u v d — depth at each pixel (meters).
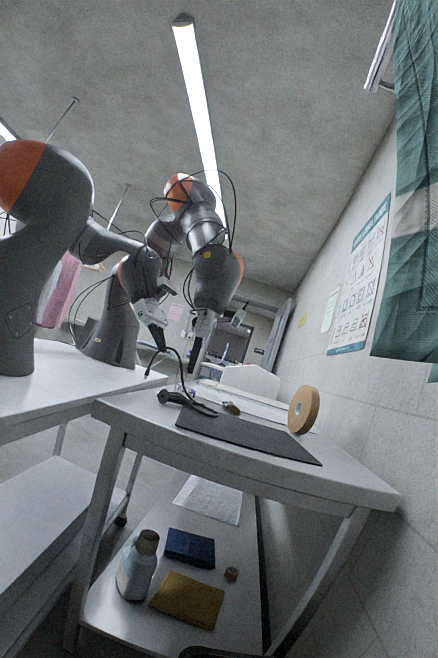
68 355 0.882
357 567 0.473
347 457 0.678
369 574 0.421
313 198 2.112
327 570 0.451
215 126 1.663
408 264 0.130
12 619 0.361
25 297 0.447
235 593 0.770
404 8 0.156
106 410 0.503
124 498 1.231
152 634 0.502
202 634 0.547
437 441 0.424
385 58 0.329
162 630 0.528
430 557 0.301
